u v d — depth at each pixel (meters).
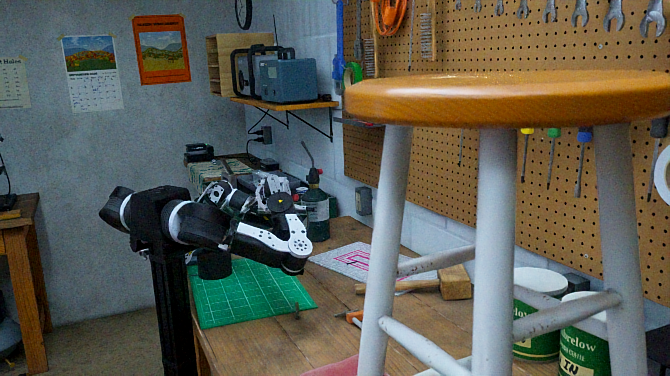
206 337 1.319
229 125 3.584
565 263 1.216
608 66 1.052
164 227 1.285
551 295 1.115
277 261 1.275
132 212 1.338
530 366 1.142
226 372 1.168
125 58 3.257
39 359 2.863
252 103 2.438
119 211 1.397
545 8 1.174
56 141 3.193
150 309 3.577
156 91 3.362
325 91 2.356
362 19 1.925
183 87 3.422
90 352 3.070
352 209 2.259
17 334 2.960
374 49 1.789
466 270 1.592
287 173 2.856
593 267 1.147
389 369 1.153
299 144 2.736
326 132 2.412
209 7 3.393
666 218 0.984
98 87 3.227
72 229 3.320
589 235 1.146
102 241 3.403
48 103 3.139
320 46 2.341
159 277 1.373
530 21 1.217
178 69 3.389
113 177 3.357
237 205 1.627
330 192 2.450
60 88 3.149
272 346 1.265
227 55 2.803
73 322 3.427
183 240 1.239
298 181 2.571
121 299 3.519
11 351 2.941
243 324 1.377
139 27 3.254
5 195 2.978
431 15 1.478
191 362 1.458
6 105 3.057
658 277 1.014
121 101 3.292
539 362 1.148
